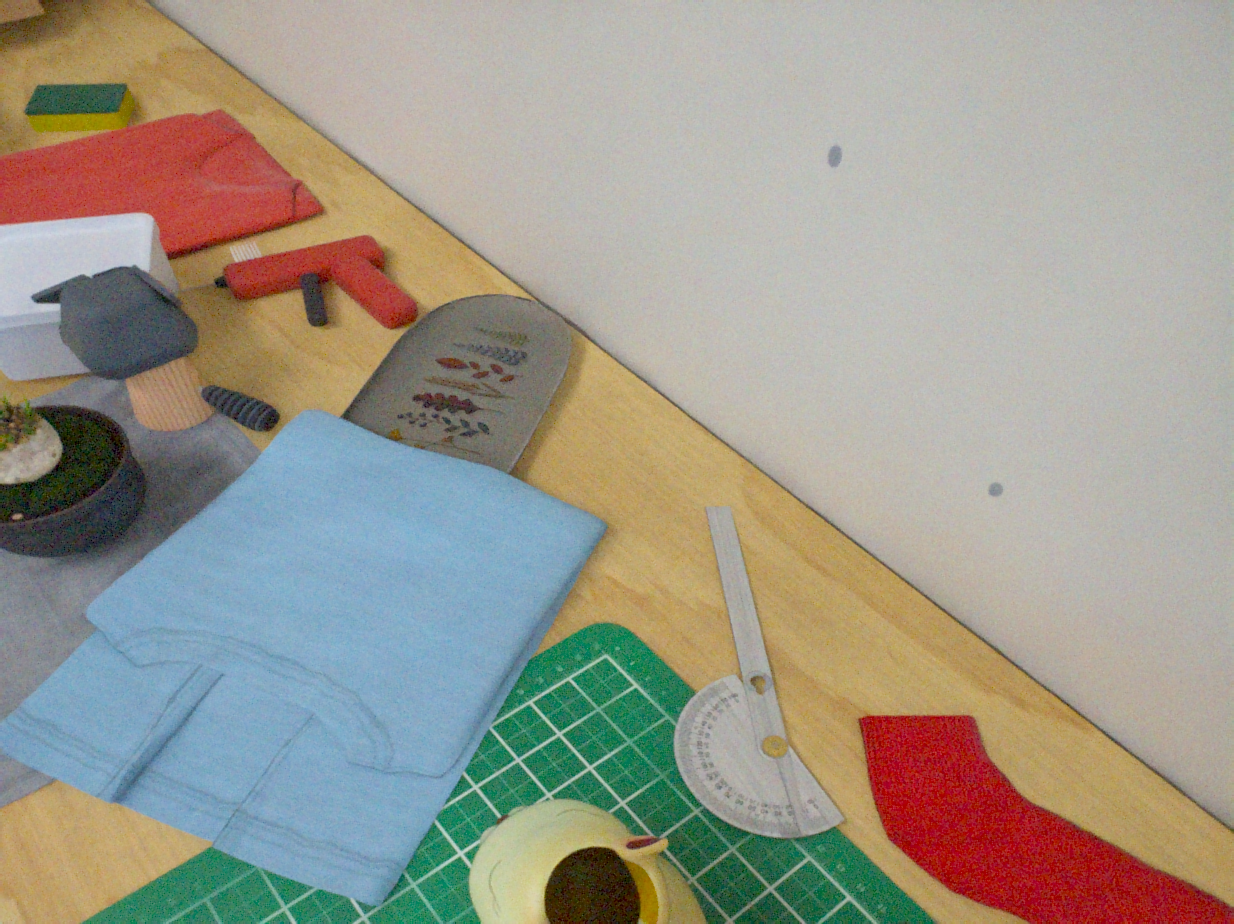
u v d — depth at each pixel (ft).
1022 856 1.466
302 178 2.722
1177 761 1.585
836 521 1.967
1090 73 1.062
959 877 1.443
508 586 1.750
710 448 2.061
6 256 2.107
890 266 1.454
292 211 2.554
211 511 1.813
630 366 2.274
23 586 1.764
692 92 1.574
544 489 1.968
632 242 1.965
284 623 1.701
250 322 2.293
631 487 1.979
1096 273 1.195
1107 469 1.355
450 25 2.033
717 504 1.956
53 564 1.798
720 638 1.742
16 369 2.073
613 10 1.610
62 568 1.792
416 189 2.652
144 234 2.136
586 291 2.233
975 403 1.479
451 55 2.100
